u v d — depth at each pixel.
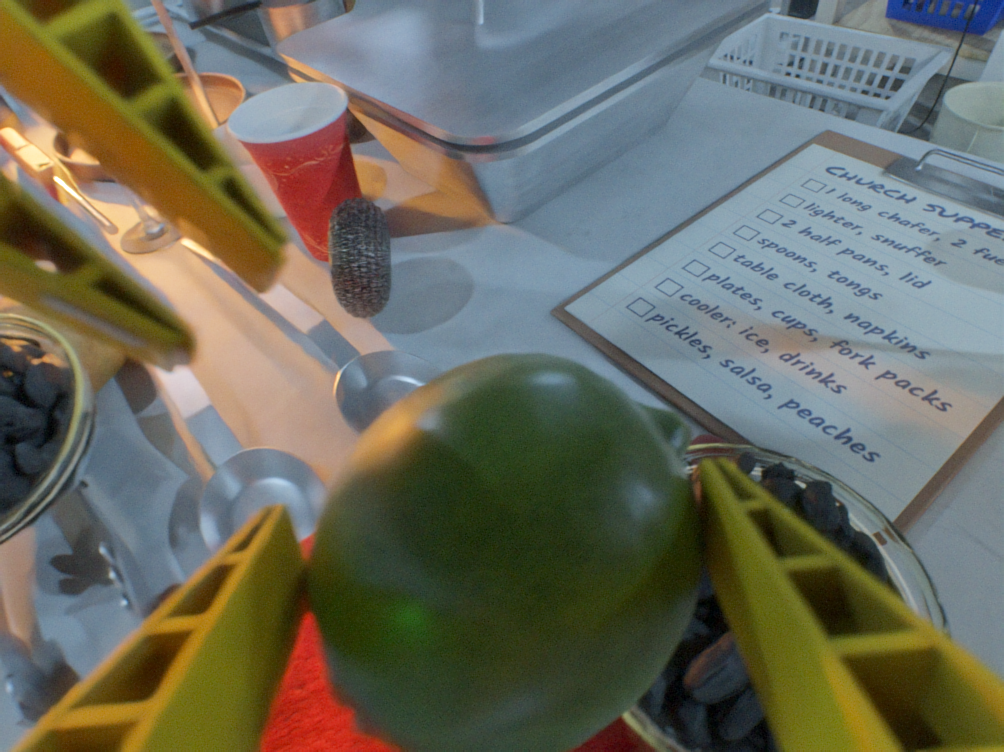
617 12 0.422
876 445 0.302
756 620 0.077
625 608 0.077
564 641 0.074
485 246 0.453
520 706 0.075
